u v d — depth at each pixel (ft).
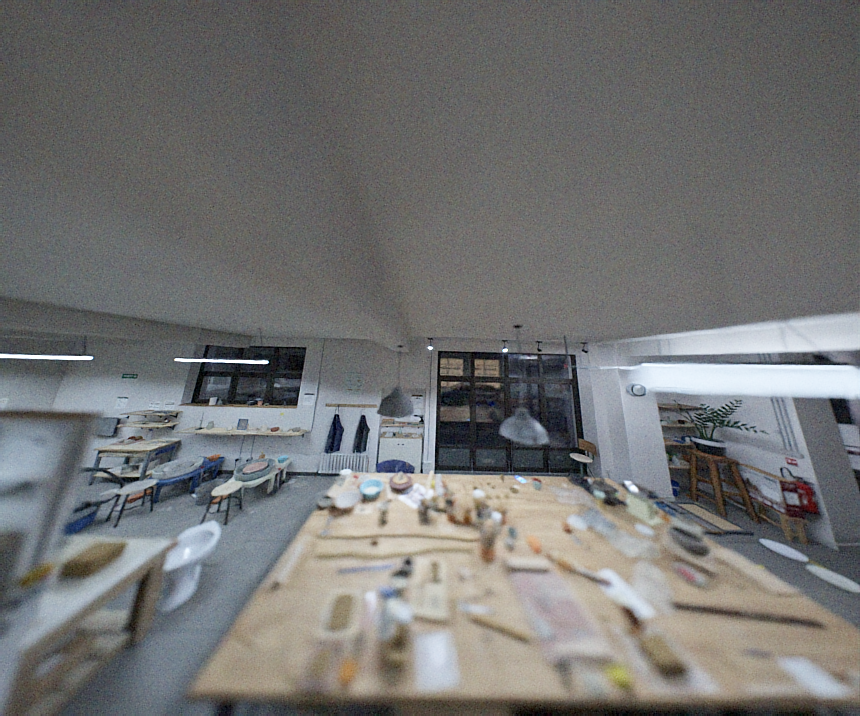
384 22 0.823
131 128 0.579
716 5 0.765
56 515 3.271
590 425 11.827
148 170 0.709
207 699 2.739
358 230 1.922
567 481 8.042
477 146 1.282
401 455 11.418
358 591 3.984
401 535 5.292
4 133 0.601
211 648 4.441
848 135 1.170
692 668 3.093
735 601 4.007
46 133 0.598
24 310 5.354
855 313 4.593
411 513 6.117
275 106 0.825
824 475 7.809
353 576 4.285
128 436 11.413
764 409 9.009
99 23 0.397
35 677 3.272
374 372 12.289
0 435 3.337
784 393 8.537
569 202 1.700
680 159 1.329
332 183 1.351
